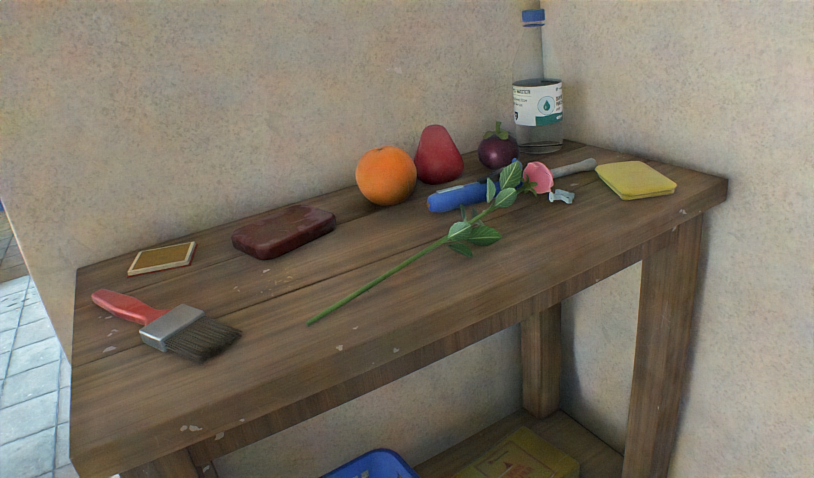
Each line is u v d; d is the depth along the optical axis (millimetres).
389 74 776
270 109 703
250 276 556
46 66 556
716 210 703
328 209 710
